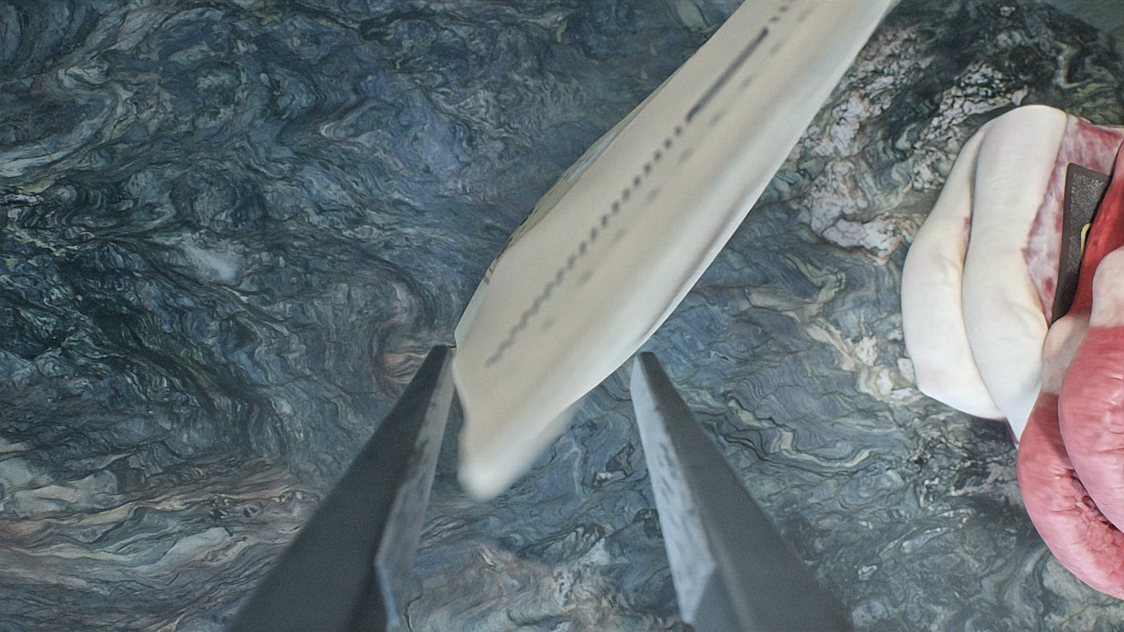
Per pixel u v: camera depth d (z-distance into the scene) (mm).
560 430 219
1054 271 200
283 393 205
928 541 237
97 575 188
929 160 265
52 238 200
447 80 232
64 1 212
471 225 225
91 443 193
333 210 217
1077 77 287
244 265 209
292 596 52
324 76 224
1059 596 244
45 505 188
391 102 227
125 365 198
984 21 282
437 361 97
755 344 237
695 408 229
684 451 77
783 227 248
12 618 182
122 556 189
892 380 245
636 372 104
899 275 254
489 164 230
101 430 194
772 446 232
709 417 230
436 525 207
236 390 202
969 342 217
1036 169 206
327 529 60
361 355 211
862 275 250
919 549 236
